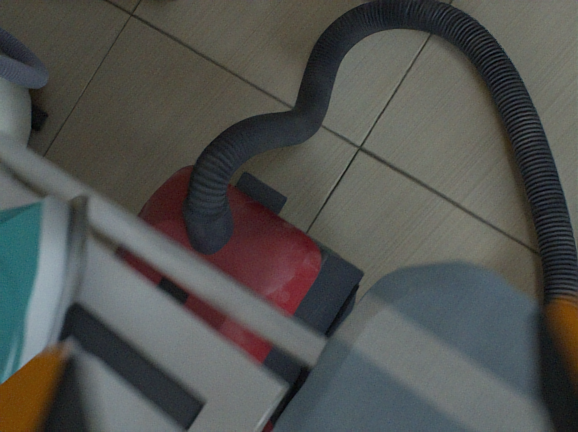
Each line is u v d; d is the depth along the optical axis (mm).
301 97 1371
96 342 407
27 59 1558
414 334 348
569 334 119
